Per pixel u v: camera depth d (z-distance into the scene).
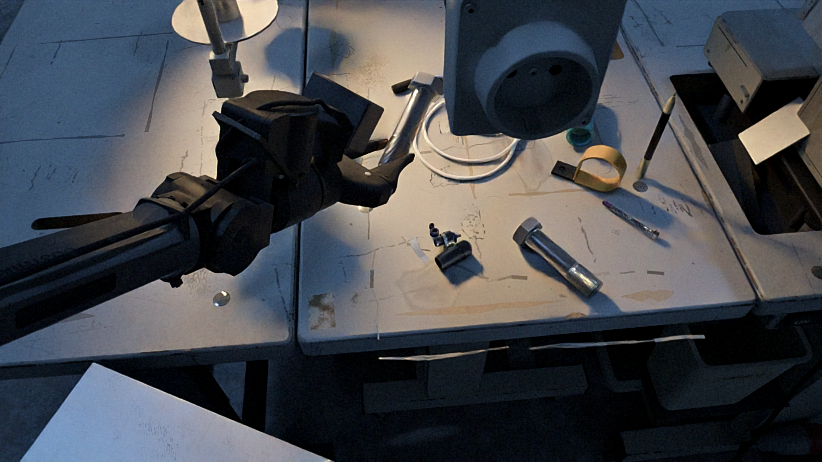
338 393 1.471
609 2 0.221
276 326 0.704
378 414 1.403
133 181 0.849
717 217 0.809
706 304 0.714
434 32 1.062
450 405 1.364
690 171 0.848
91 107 0.950
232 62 0.720
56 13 1.121
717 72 0.930
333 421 1.428
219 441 0.611
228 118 0.434
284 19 1.094
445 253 0.741
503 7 0.219
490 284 0.736
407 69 0.997
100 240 0.323
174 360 0.697
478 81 0.236
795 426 1.157
